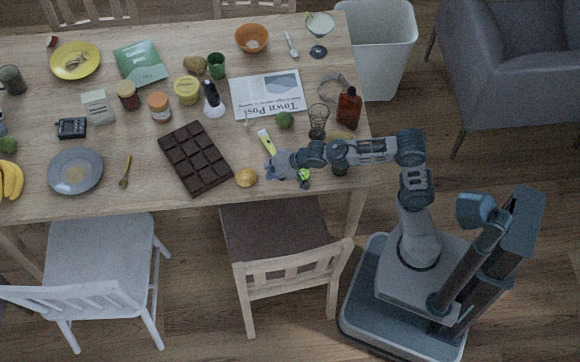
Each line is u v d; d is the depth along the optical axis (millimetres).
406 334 2412
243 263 1911
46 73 2411
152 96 2228
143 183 2173
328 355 2617
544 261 2840
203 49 2480
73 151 2215
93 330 2660
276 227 2419
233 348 2628
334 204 2975
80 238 2383
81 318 2238
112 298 2266
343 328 2485
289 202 2473
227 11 3593
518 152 3132
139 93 2368
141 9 3594
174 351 2619
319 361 2605
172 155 2189
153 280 2775
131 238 2386
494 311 2720
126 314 2238
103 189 2159
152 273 2791
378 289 2052
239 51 2477
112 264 2332
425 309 2022
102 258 2343
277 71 2428
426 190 1994
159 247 2657
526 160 3109
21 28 3511
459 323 2198
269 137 2274
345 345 2639
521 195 1732
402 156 1792
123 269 2322
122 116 2314
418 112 3249
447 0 2904
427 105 3273
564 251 2865
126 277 2307
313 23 2335
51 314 2234
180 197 2147
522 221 1692
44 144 2249
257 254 2359
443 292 1873
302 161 1912
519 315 2712
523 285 2781
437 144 3151
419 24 3558
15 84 2302
